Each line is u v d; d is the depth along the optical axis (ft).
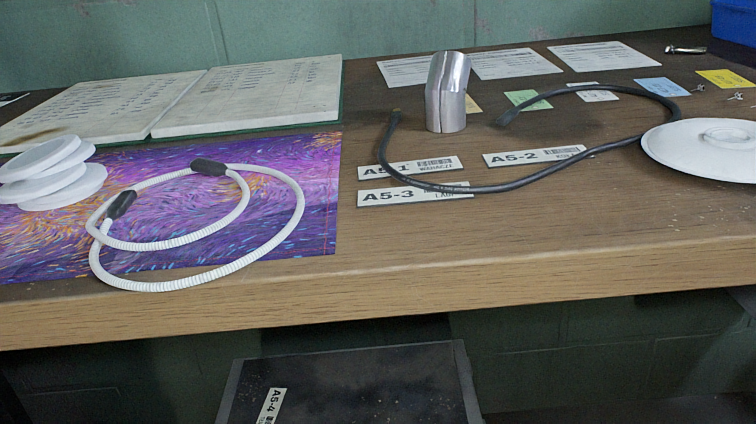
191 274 1.114
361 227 1.223
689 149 1.297
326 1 2.681
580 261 1.072
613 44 2.542
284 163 1.598
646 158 1.409
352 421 2.402
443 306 1.118
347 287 1.087
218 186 1.492
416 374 2.616
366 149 1.646
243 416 2.484
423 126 1.783
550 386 4.036
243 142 1.794
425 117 1.862
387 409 2.444
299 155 1.641
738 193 1.204
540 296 1.112
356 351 2.796
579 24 2.767
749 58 2.141
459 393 2.488
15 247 1.282
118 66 2.806
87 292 1.089
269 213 1.319
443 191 1.311
